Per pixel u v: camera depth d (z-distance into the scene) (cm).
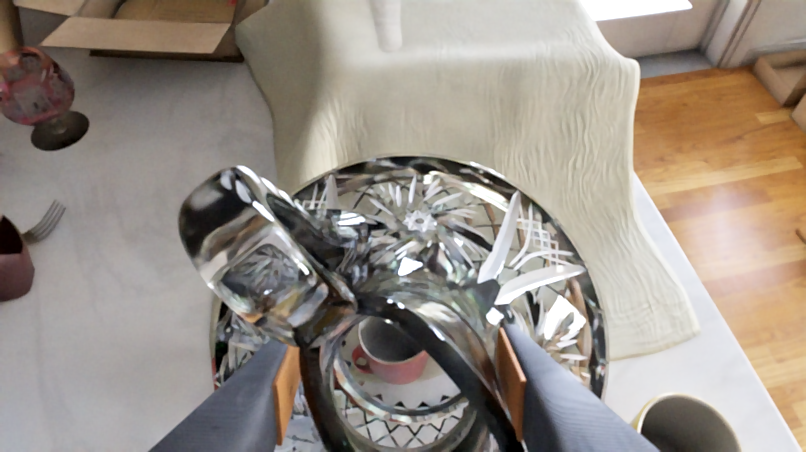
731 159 200.3
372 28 68.2
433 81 62.7
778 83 216.3
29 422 55.2
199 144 77.9
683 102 218.1
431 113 64.0
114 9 94.7
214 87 85.0
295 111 74.7
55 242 68.1
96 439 54.3
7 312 62.4
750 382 57.8
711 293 167.8
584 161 69.0
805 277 171.1
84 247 67.7
